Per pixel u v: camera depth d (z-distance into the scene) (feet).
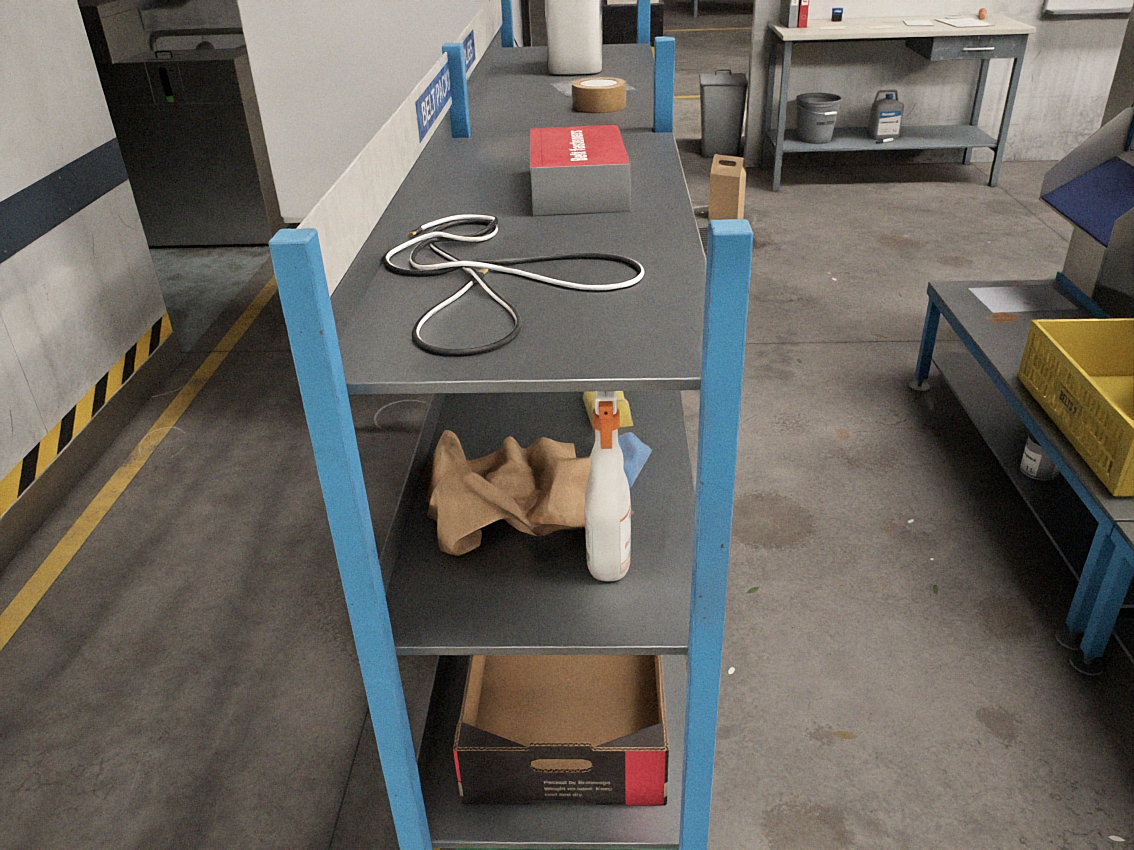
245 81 15.571
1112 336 8.597
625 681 4.957
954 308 10.360
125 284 11.499
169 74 15.260
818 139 18.560
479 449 4.729
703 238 16.478
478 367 2.988
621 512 3.652
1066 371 7.985
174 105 15.524
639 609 3.679
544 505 4.167
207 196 16.346
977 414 10.180
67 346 10.252
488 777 4.241
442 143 5.235
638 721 4.724
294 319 2.675
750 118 19.677
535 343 3.126
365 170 3.487
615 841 4.166
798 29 17.535
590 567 3.828
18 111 9.449
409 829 3.942
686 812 3.830
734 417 2.810
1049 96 19.275
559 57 7.004
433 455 4.488
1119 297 11.210
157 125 15.709
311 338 2.706
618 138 4.533
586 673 5.015
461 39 5.848
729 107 20.261
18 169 9.438
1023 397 8.632
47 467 9.857
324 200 2.978
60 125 10.173
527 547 4.036
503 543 4.065
